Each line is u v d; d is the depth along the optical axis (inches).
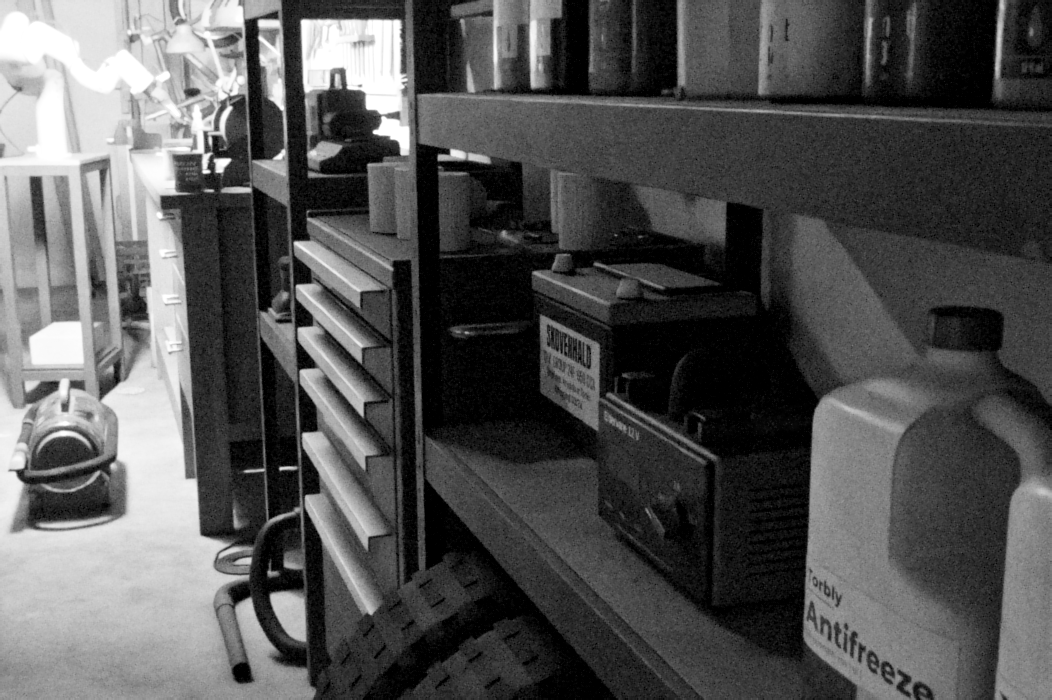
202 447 134.92
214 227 130.97
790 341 66.76
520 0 56.30
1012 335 50.54
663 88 46.04
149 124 301.40
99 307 273.12
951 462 29.97
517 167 99.79
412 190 61.99
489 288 68.15
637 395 47.17
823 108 29.01
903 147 24.82
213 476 135.87
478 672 52.12
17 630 113.43
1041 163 21.28
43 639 111.57
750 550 41.63
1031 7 25.26
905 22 29.23
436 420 65.22
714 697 36.53
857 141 26.28
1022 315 49.92
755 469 41.10
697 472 41.27
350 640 61.47
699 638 40.36
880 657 30.65
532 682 50.00
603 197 70.82
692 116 33.28
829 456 32.15
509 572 51.60
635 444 45.93
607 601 43.25
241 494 150.03
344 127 101.98
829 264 62.71
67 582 124.16
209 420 134.60
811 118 27.87
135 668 105.98
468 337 65.81
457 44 120.92
